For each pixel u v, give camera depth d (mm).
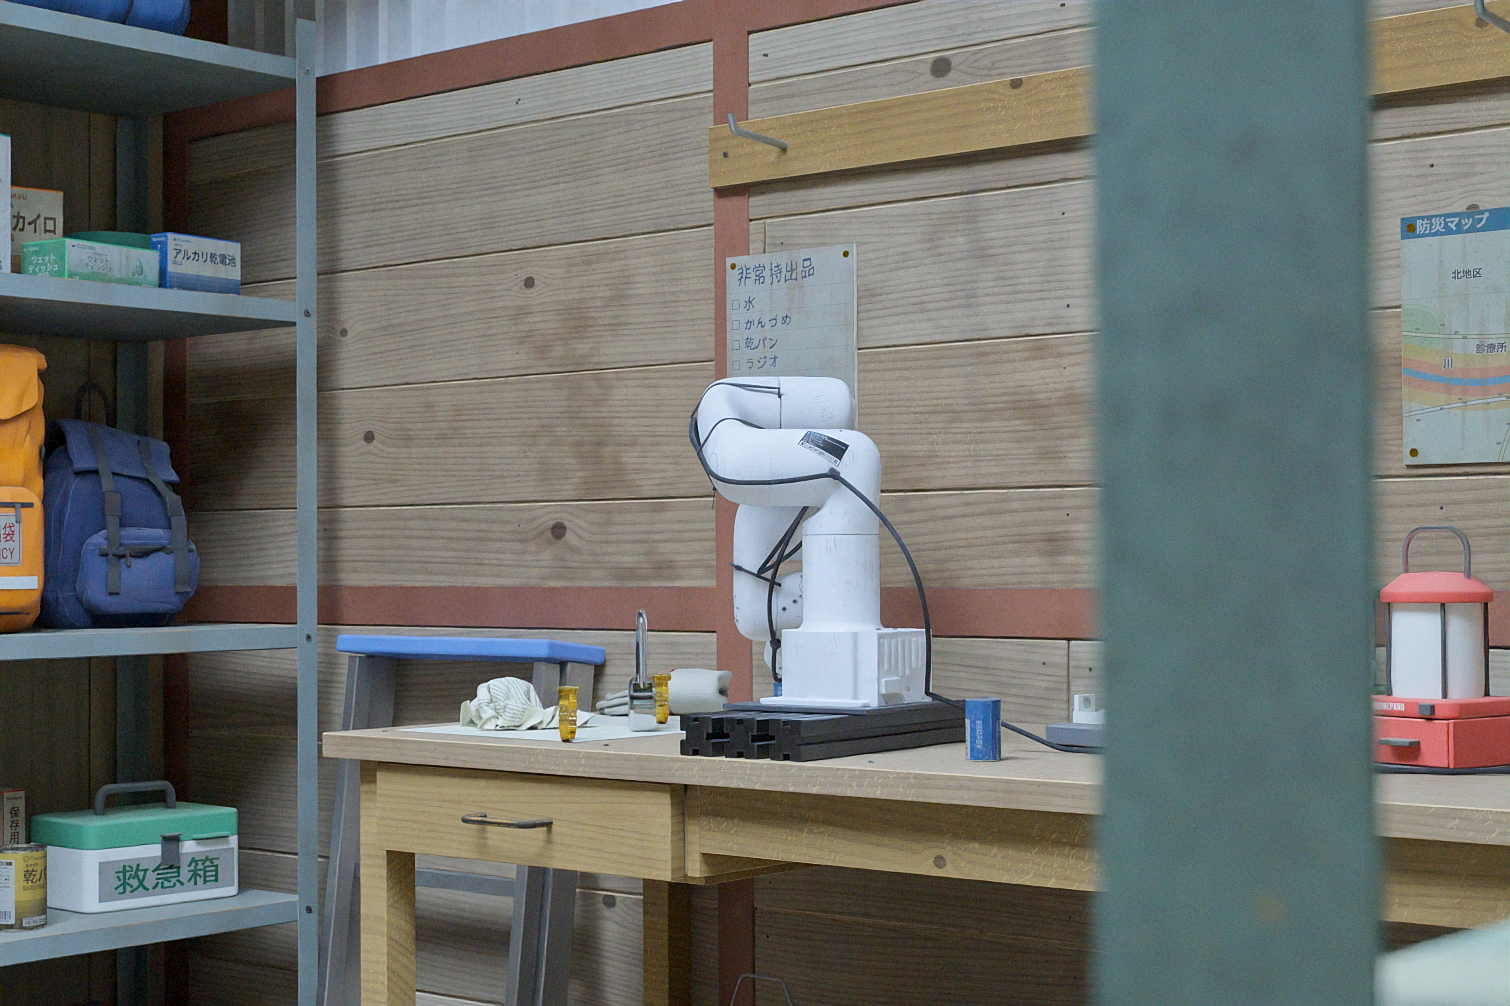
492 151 3396
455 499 3436
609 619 3232
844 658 2392
